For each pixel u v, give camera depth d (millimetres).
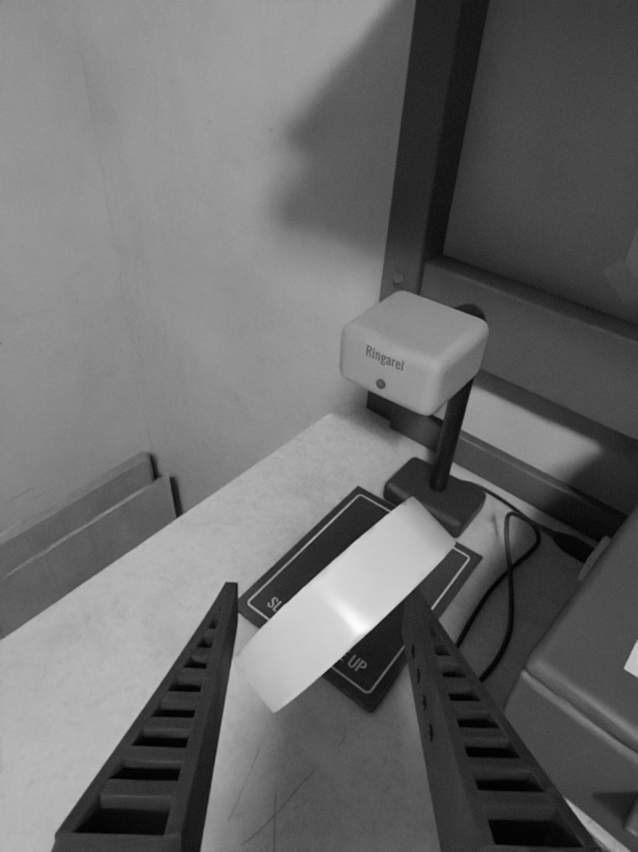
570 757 267
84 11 782
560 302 494
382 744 394
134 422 1215
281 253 747
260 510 546
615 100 443
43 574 1012
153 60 739
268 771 378
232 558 503
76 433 1115
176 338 1004
